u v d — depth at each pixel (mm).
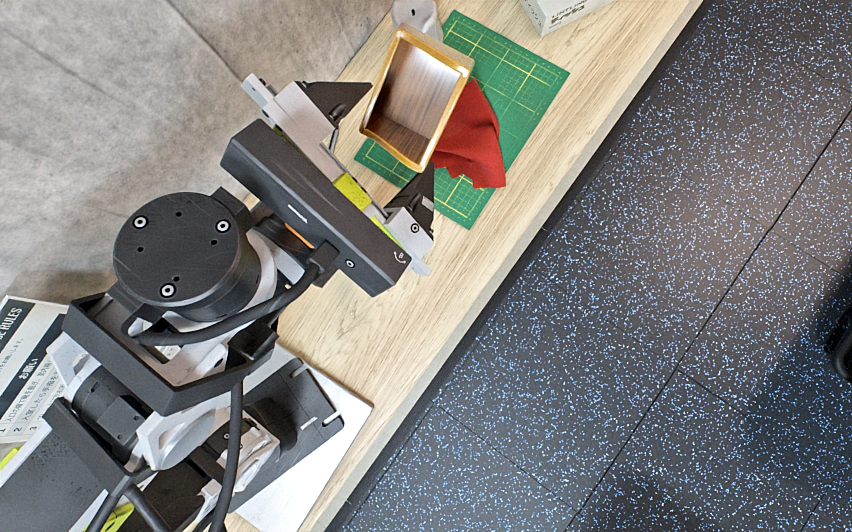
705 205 1378
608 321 1356
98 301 262
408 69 426
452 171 717
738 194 1376
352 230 274
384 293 706
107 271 583
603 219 1394
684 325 1339
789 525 1254
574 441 1320
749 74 1419
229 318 244
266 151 259
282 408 674
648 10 734
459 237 709
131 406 265
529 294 1381
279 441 602
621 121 1428
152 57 457
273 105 310
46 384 536
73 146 443
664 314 1347
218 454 500
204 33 491
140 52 443
